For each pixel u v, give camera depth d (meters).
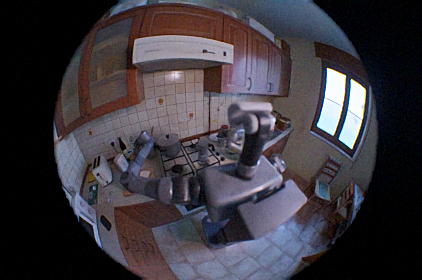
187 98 0.957
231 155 0.955
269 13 0.518
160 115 0.878
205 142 0.757
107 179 0.437
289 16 0.386
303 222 0.689
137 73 0.420
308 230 0.506
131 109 0.687
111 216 0.234
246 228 0.131
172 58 0.386
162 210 0.642
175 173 0.696
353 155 0.450
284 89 1.342
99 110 0.318
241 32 0.576
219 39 0.541
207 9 0.339
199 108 1.080
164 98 0.832
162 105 0.850
